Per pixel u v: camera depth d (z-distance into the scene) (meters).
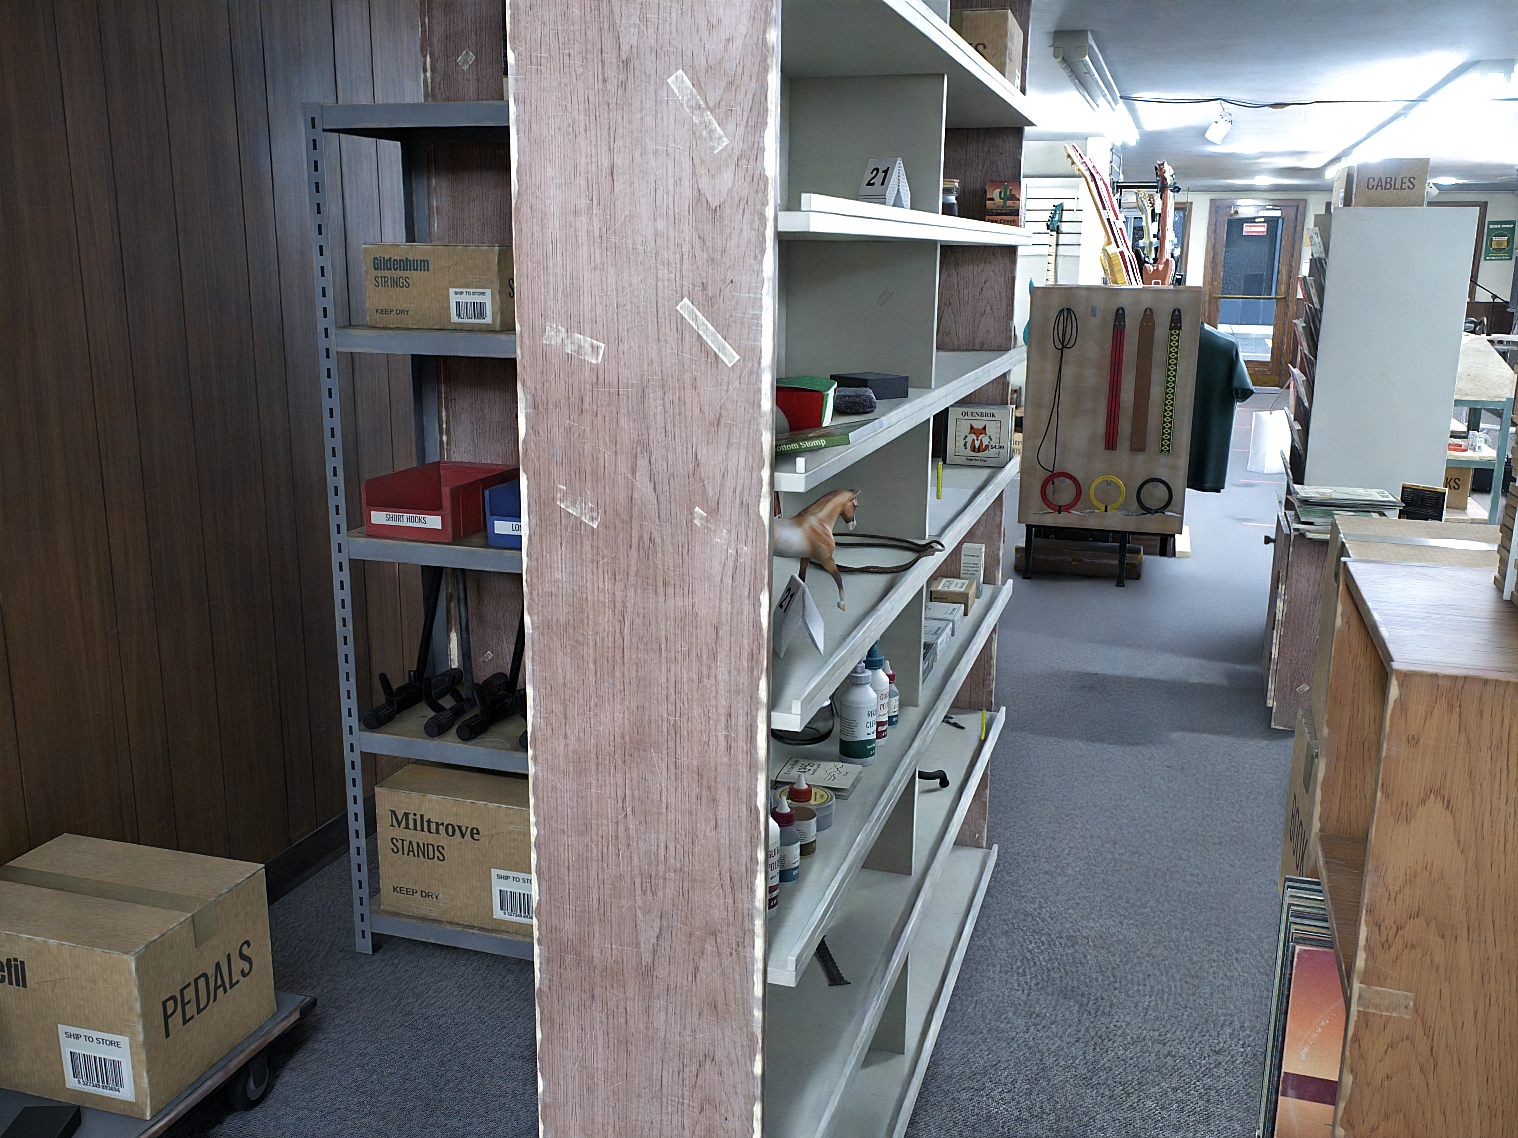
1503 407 7.144
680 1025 1.429
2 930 2.066
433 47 2.764
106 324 2.491
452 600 3.037
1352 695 1.563
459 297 2.543
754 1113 1.425
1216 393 5.839
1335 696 1.569
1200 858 3.378
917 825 2.485
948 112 2.539
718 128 1.209
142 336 2.578
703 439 1.278
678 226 1.240
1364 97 6.199
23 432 2.332
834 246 2.093
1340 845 1.571
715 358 1.257
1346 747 1.577
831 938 2.072
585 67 1.234
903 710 2.198
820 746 2.034
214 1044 2.202
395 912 2.847
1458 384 7.181
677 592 1.321
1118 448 5.956
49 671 2.429
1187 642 5.265
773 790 1.866
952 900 2.928
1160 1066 2.510
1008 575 6.329
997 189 2.749
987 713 3.095
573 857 1.424
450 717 2.751
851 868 1.619
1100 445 5.976
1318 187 14.192
